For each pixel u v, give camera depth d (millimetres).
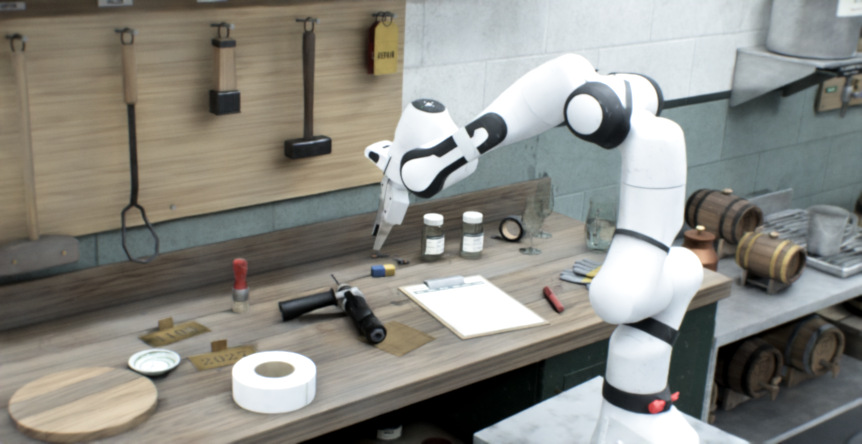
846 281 3515
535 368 2547
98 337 2369
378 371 2277
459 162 2079
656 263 1918
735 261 3638
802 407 3694
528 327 2516
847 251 3750
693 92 3687
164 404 2108
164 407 2097
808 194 4327
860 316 4265
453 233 3106
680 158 1900
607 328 2601
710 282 2845
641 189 1904
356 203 2918
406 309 2586
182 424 2040
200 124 2535
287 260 2792
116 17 2340
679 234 3812
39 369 2220
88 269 2462
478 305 2614
